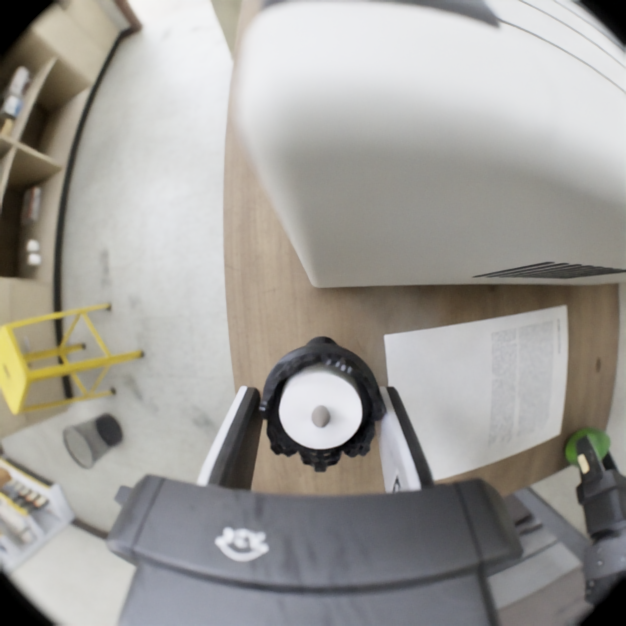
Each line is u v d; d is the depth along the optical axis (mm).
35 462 1229
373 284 210
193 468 1175
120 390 1175
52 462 1217
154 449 1179
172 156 1138
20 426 716
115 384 1175
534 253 73
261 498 51
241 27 232
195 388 1162
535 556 819
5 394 525
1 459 1138
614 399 231
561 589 502
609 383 232
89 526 1203
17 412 529
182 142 1135
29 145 955
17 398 522
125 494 55
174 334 1158
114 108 1138
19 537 658
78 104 1025
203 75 1121
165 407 1169
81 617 418
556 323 233
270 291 240
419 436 239
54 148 1037
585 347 233
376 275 146
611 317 230
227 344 1153
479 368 236
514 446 237
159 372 1165
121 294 1161
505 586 715
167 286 1153
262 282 240
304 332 240
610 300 229
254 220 239
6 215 912
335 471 243
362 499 51
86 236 1161
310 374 103
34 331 920
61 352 972
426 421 239
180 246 1147
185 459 1175
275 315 240
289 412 103
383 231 57
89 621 422
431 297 237
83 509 1222
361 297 238
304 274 239
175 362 1161
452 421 238
